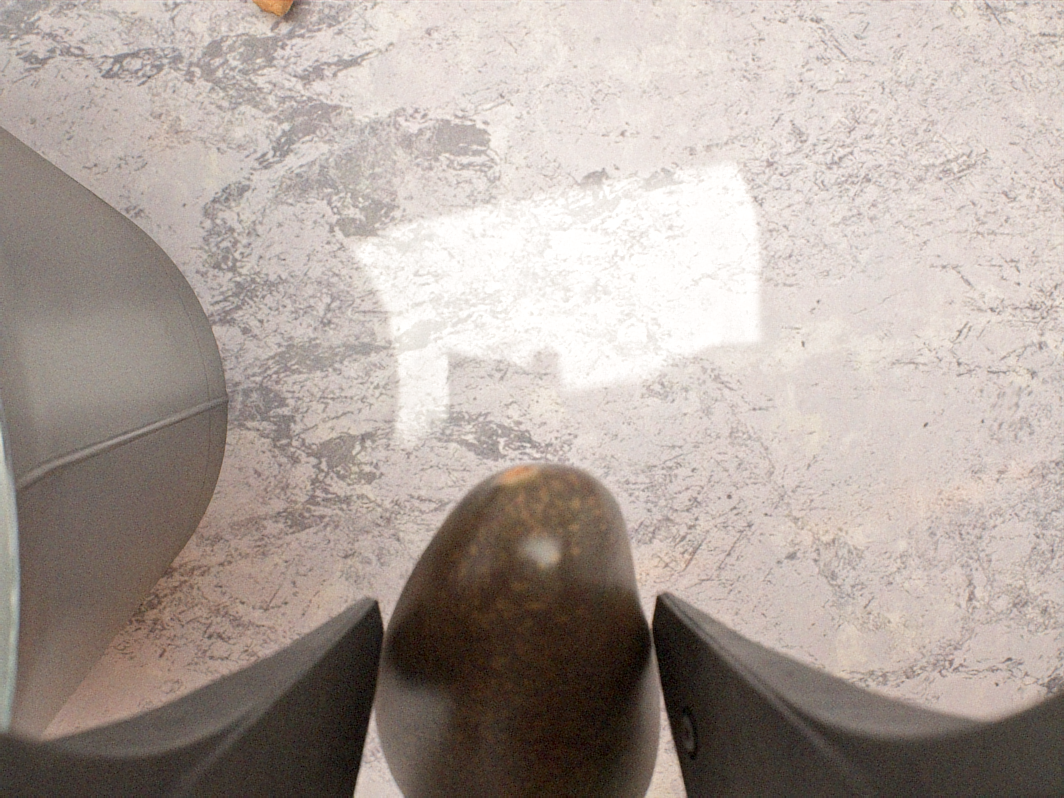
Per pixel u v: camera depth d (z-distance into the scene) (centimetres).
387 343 36.1
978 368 37.3
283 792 8.9
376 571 37.0
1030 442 37.7
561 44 35.2
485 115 35.3
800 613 38.0
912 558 38.0
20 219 18.1
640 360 36.6
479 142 35.4
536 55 35.2
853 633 38.2
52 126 34.6
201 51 34.6
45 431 16.2
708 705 10.9
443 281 35.9
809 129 36.0
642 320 36.4
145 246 30.8
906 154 36.2
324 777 10.6
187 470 28.7
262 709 8.3
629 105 35.6
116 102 34.6
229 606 36.8
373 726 37.6
